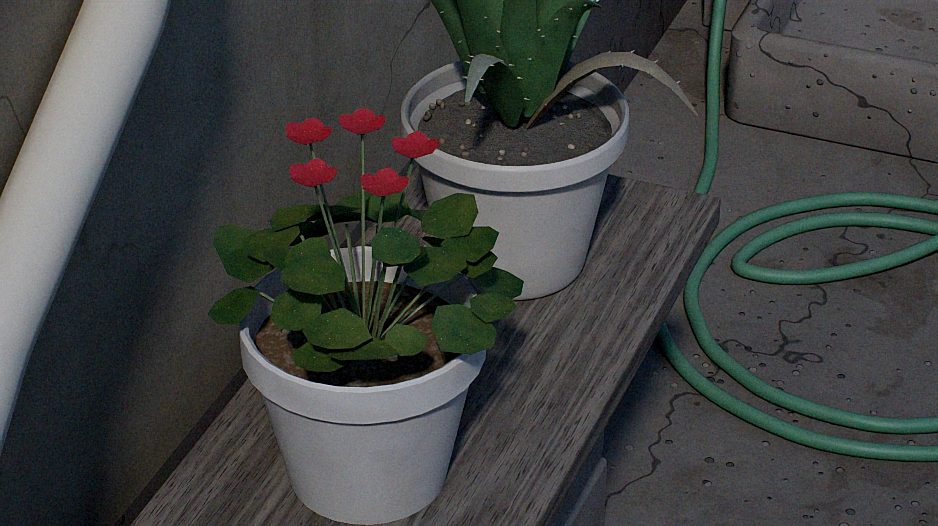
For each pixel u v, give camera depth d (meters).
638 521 2.092
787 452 2.180
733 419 2.224
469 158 1.634
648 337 1.680
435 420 1.428
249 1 1.664
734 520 2.094
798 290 2.417
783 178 2.613
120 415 1.610
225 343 1.763
